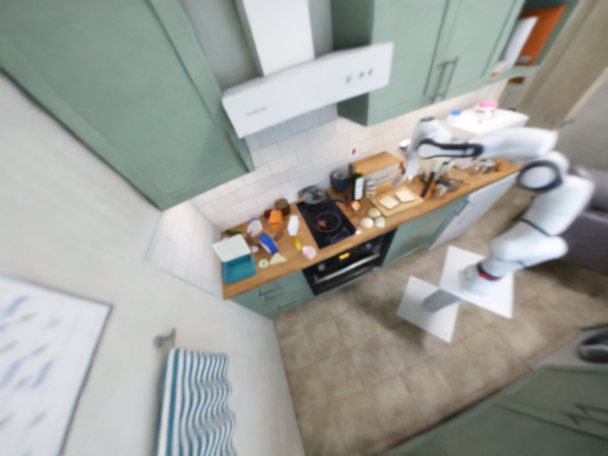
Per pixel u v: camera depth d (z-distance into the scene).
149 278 0.562
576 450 0.429
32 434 0.208
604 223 0.841
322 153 1.124
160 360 0.475
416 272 1.630
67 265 0.352
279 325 1.640
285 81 0.460
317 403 1.205
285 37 0.534
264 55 0.553
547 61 1.224
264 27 0.500
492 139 0.536
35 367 0.243
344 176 1.247
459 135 1.039
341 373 1.290
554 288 1.230
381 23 0.497
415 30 0.540
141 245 0.582
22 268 0.278
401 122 1.128
